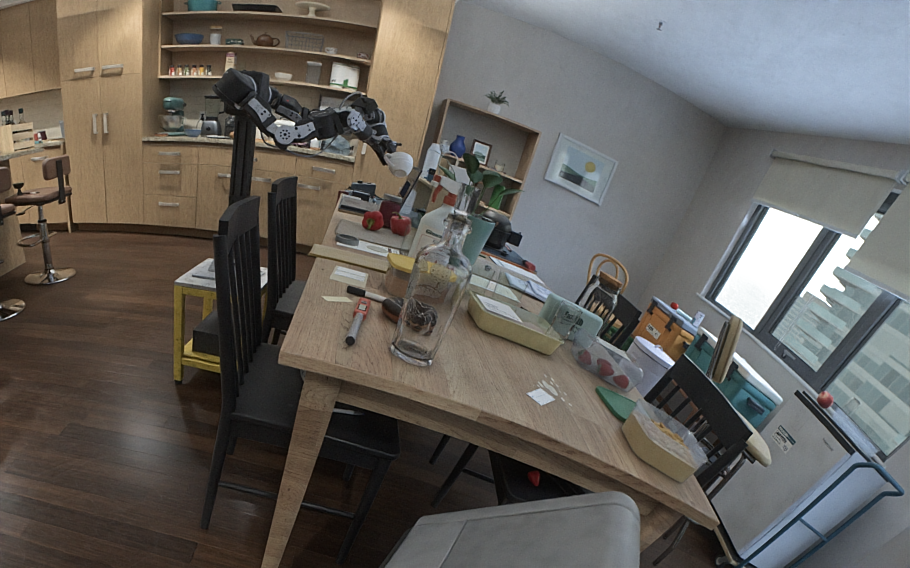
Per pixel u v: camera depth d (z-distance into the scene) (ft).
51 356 6.399
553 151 6.501
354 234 3.675
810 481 2.722
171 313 7.419
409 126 6.629
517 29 4.335
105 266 9.101
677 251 6.328
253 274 3.285
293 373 3.582
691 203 5.304
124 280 8.482
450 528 1.560
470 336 2.335
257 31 6.503
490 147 7.018
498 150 7.167
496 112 6.083
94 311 7.442
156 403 5.662
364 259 3.072
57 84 7.982
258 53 7.046
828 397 2.369
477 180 3.050
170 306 7.619
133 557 4.205
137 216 10.503
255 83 2.787
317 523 4.560
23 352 6.496
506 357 2.225
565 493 2.908
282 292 4.765
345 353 1.974
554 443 1.762
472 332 2.385
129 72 6.979
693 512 1.612
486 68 5.537
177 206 10.020
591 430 1.853
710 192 4.536
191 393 5.831
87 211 10.619
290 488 2.868
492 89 5.935
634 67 3.542
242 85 2.626
